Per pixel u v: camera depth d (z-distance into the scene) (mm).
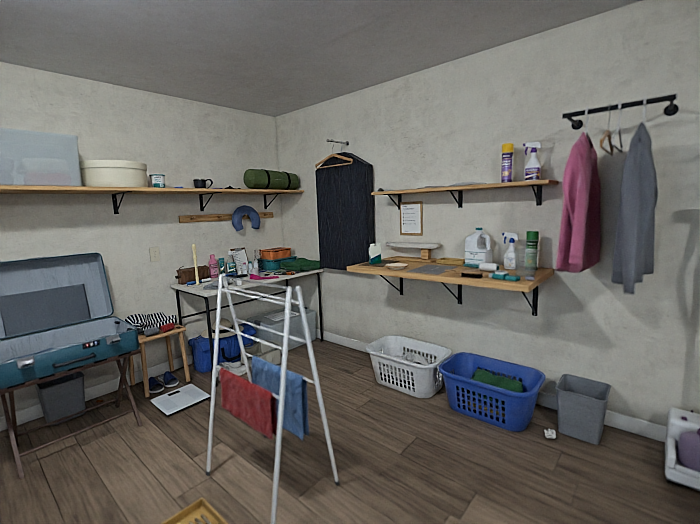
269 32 1920
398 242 2772
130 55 2131
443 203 2574
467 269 2237
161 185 2660
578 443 1934
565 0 1722
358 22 1852
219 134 3219
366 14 1778
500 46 2190
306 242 3602
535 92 2100
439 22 1884
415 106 2616
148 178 2803
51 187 2050
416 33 1995
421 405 2359
